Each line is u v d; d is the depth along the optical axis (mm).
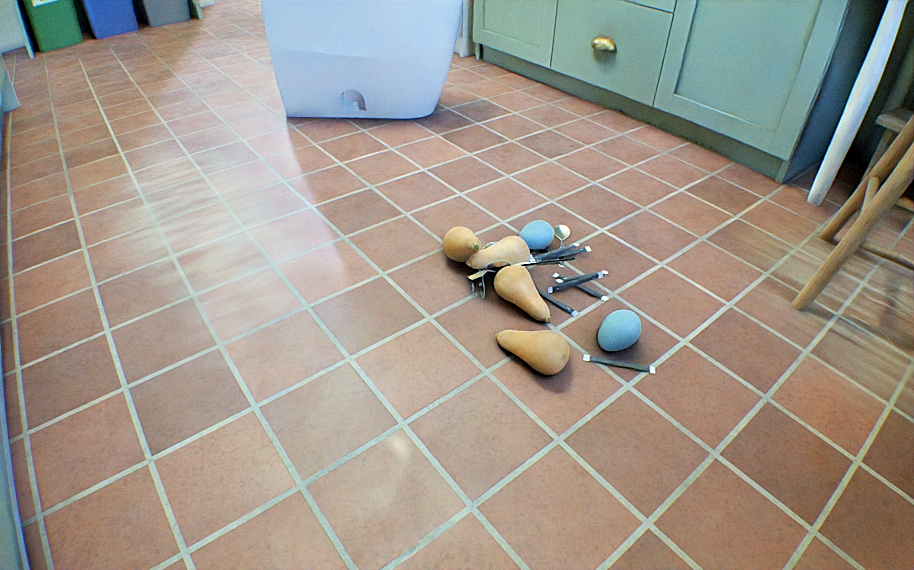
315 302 879
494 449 669
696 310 894
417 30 1311
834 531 581
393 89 1431
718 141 1393
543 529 588
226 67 1906
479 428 693
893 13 903
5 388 700
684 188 1242
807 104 1139
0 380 702
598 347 818
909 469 645
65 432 652
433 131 1455
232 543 557
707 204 1186
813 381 772
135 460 629
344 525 583
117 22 2368
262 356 780
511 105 1634
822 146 1383
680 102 1402
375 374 760
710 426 705
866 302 927
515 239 927
